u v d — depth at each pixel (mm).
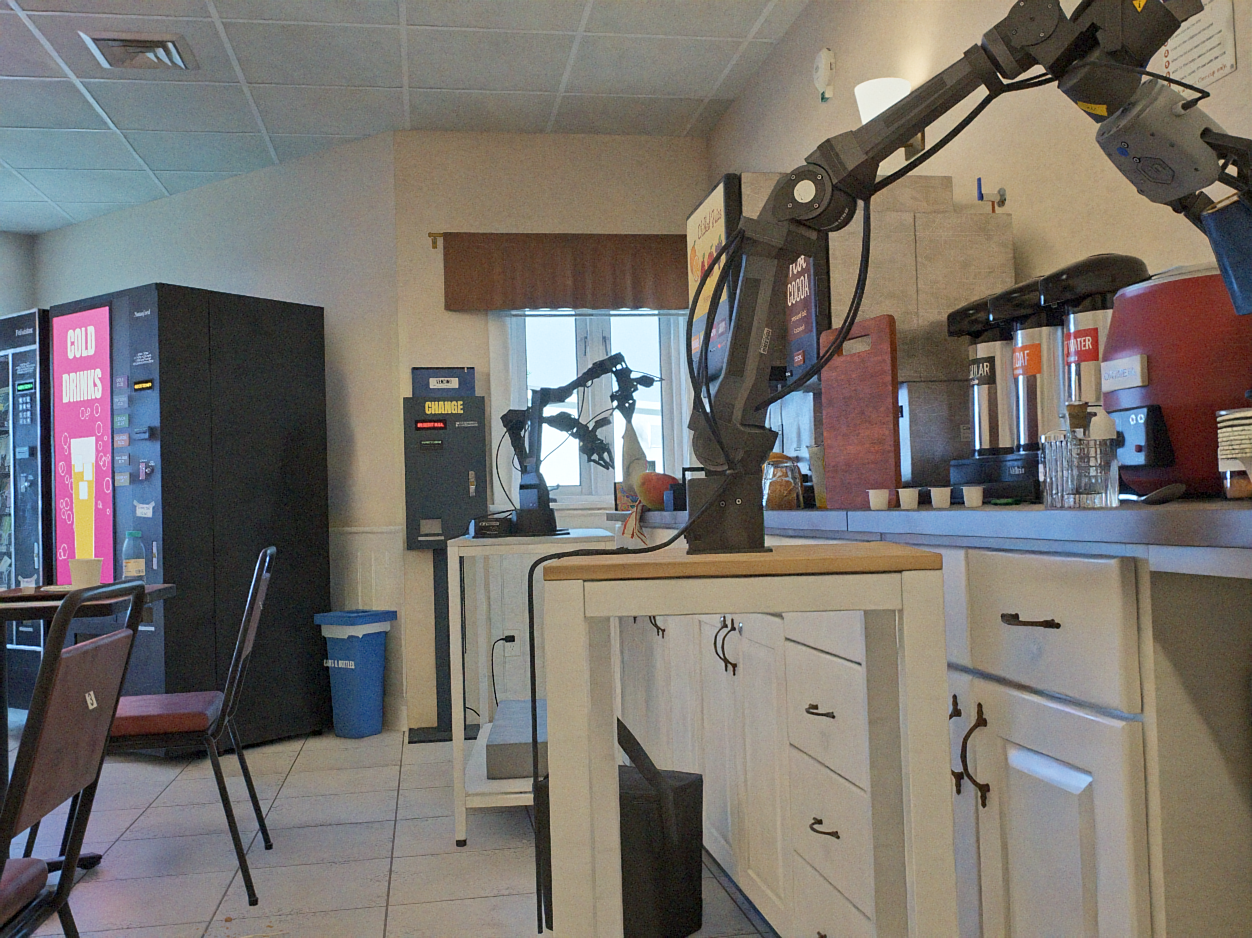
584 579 1182
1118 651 1119
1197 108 1129
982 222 2541
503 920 2696
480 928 2649
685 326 5357
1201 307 1474
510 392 5210
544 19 4064
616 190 5340
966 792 1444
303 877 3065
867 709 1468
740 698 2483
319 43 4209
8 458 5467
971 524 1346
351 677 4930
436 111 4961
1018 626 1306
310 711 4987
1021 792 1310
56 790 1498
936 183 2827
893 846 1460
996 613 1356
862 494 2096
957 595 1454
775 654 2224
